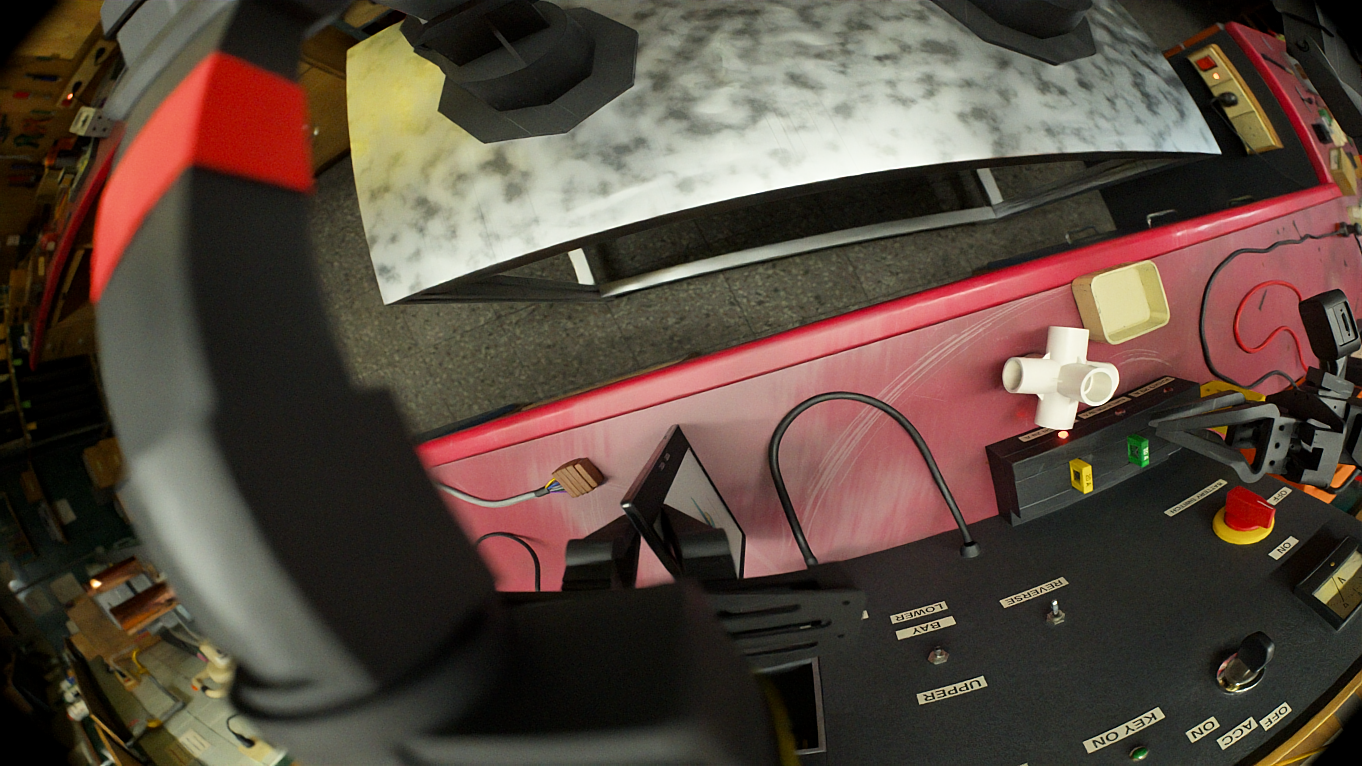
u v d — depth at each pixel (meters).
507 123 0.373
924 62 0.316
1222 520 0.182
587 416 0.381
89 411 1.671
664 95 0.359
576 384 1.278
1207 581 0.150
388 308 1.303
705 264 1.027
